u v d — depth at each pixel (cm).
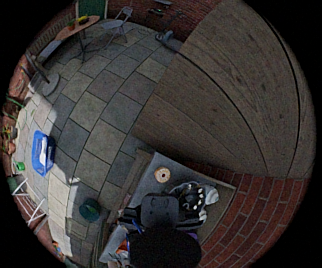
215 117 18.3
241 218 26.9
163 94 20.2
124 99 126.6
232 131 18.8
